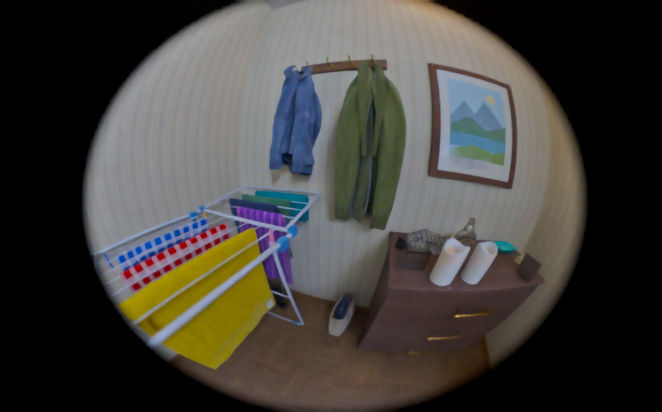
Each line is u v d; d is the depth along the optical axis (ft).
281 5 1.273
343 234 2.764
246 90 2.432
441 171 1.965
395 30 1.339
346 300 2.731
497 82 1.145
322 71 1.944
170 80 0.984
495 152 1.622
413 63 1.572
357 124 1.657
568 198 0.796
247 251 1.560
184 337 0.578
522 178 1.561
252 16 1.211
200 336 0.742
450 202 2.106
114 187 0.772
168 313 0.561
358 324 2.836
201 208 2.113
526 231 1.707
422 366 1.426
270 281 3.262
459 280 1.249
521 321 0.904
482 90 1.349
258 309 1.722
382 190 1.883
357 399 0.838
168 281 0.681
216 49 1.290
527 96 0.992
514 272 1.107
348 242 2.785
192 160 1.933
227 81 1.947
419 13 0.933
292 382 1.209
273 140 2.039
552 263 0.903
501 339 1.031
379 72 1.455
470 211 2.036
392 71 1.726
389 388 1.031
